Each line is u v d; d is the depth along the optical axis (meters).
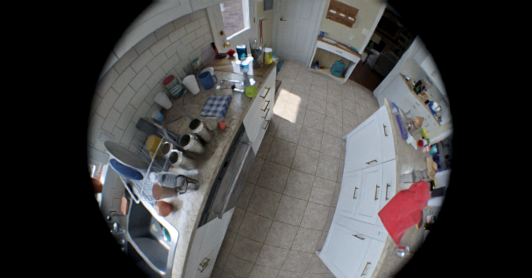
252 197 1.217
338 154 1.435
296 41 1.854
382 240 0.347
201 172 0.434
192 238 0.332
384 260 0.229
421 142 0.470
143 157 0.411
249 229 1.069
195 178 0.422
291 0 1.052
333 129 1.583
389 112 0.645
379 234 0.394
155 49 0.327
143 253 0.208
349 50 1.290
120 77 0.208
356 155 1.080
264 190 1.252
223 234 0.895
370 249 0.385
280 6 1.212
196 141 0.394
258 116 0.868
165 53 0.406
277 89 1.836
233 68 0.699
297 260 0.907
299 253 0.948
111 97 0.197
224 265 0.842
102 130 0.181
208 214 0.472
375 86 2.209
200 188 0.408
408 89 1.012
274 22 1.487
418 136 0.560
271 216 1.138
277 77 1.982
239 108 0.561
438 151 1.205
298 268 0.855
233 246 0.968
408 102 1.142
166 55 0.421
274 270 0.849
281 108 1.690
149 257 0.217
